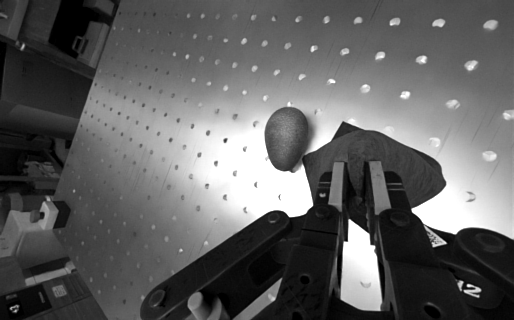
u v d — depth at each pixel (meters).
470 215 0.229
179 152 0.461
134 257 0.488
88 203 0.618
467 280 0.054
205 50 0.462
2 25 1.296
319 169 0.263
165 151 0.483
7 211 1.833
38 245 1.578
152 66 0.550
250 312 0.336
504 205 0.218
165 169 0.475
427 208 0.247
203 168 0.422
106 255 0.542
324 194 0.093
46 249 1.638
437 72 0.259
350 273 0.277
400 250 0.057
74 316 0.916
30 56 1.667
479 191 0.228
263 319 0.052
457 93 0.248
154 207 0.477
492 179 0.225
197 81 0.462
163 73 0.524
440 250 0.058
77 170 0.676
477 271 0.051
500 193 0.221
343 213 0.082
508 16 0.235
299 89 0.344
